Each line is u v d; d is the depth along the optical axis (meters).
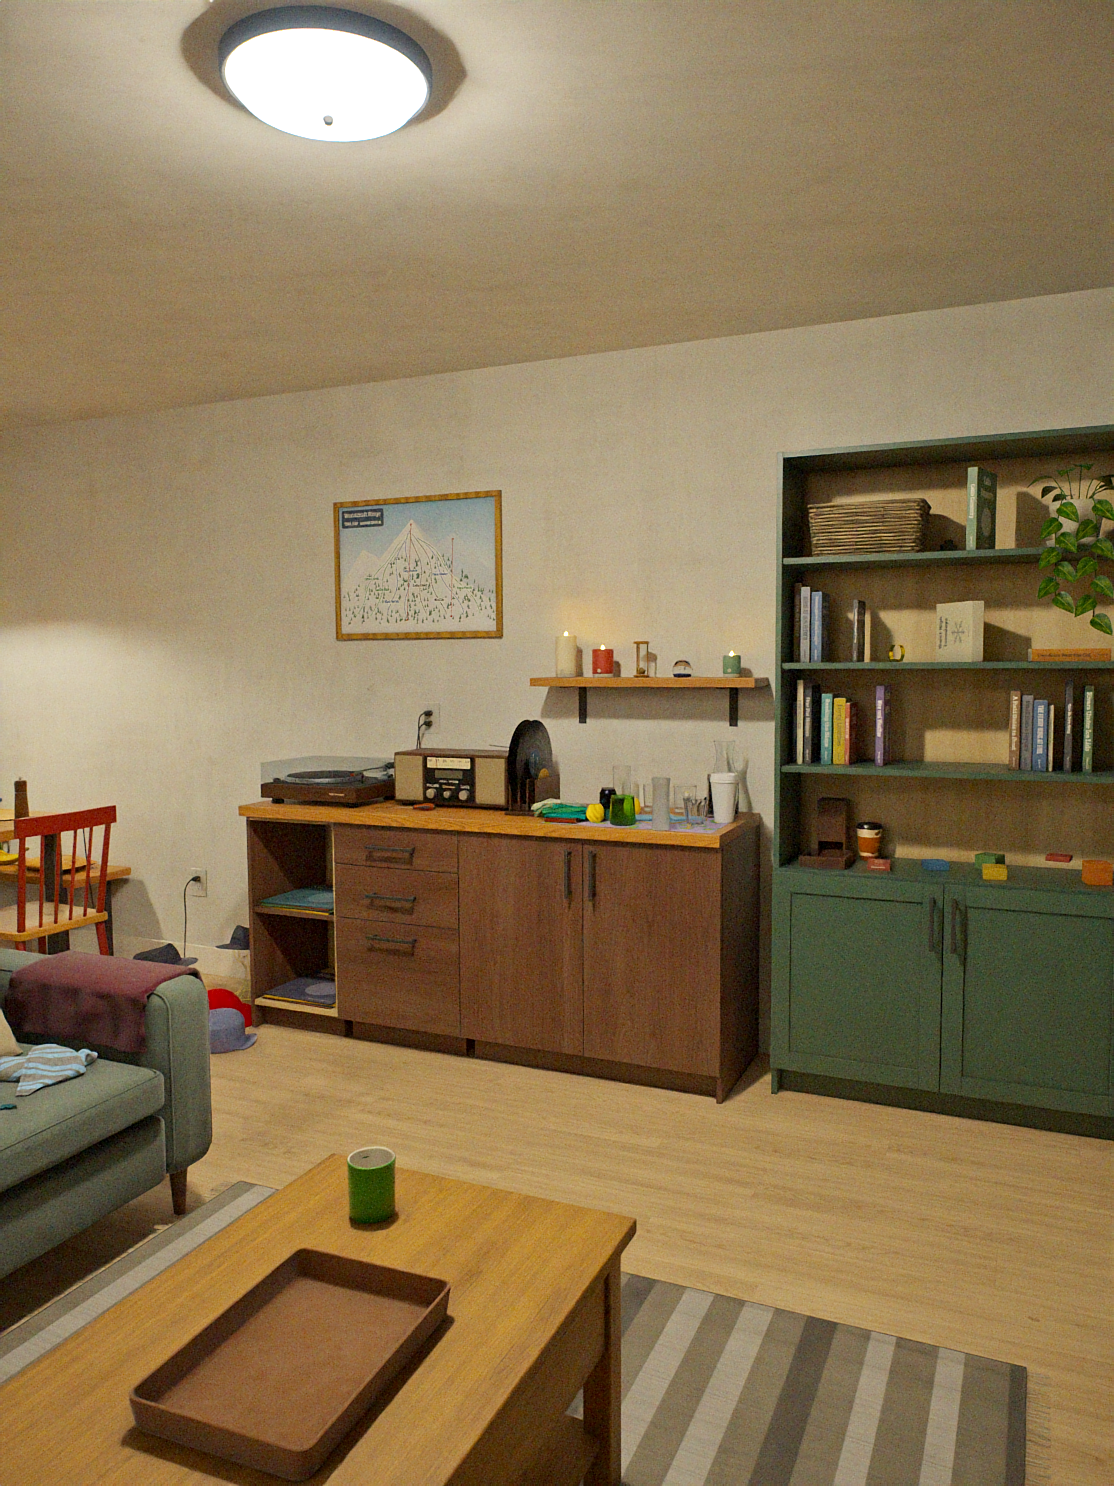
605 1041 3.476
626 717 3.915
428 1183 1.911
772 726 3.702
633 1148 3.057
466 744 4.190
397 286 3.152
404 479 4.216
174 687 4.762
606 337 3.668
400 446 4.212
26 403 4.549
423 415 4.161
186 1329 1.498
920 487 3.421
